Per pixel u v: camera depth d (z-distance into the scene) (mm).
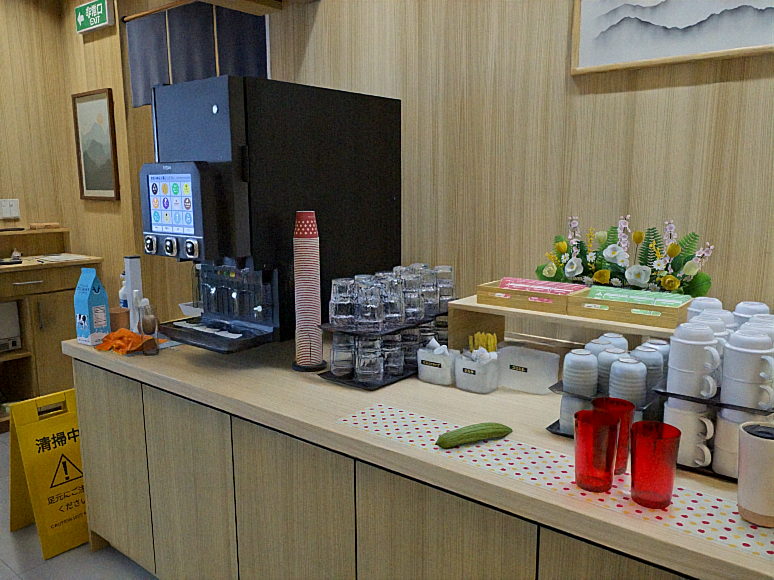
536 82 2113
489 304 1925
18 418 2404
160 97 1920
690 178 1857
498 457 1304
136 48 3635
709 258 1854
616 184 1993
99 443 2280
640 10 1866
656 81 1879
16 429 2395
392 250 2338
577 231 2094
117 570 2338
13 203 3953
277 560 1702
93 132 3972
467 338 2055
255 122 1795
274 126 1850
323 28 2670
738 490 1060
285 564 1682
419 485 1347
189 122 1846
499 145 2230
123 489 2211
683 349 1222
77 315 2233
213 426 1806
